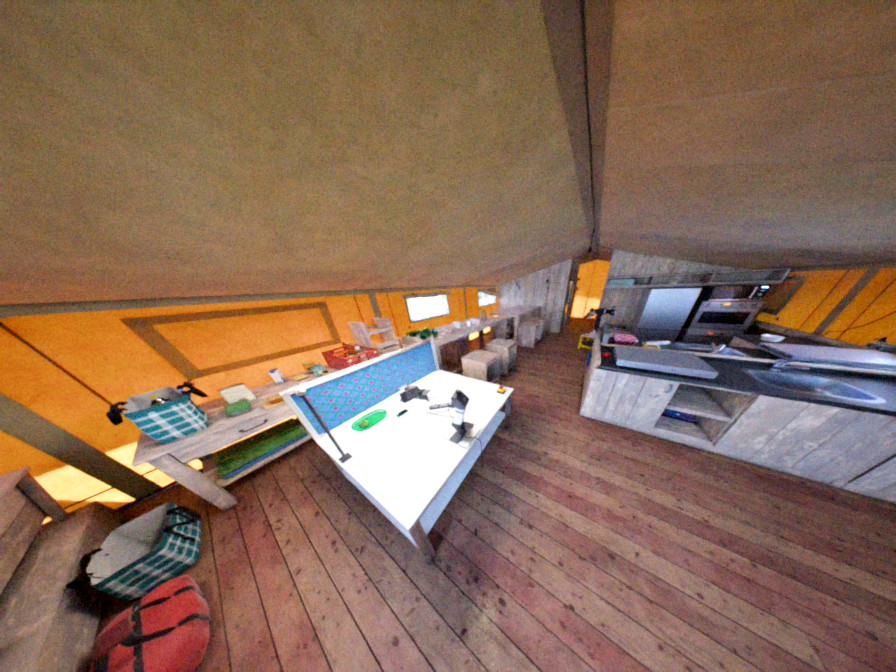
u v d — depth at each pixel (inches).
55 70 14.69
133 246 32.66
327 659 31.57
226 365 66.28
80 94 16.09
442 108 24.39
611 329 157.66
